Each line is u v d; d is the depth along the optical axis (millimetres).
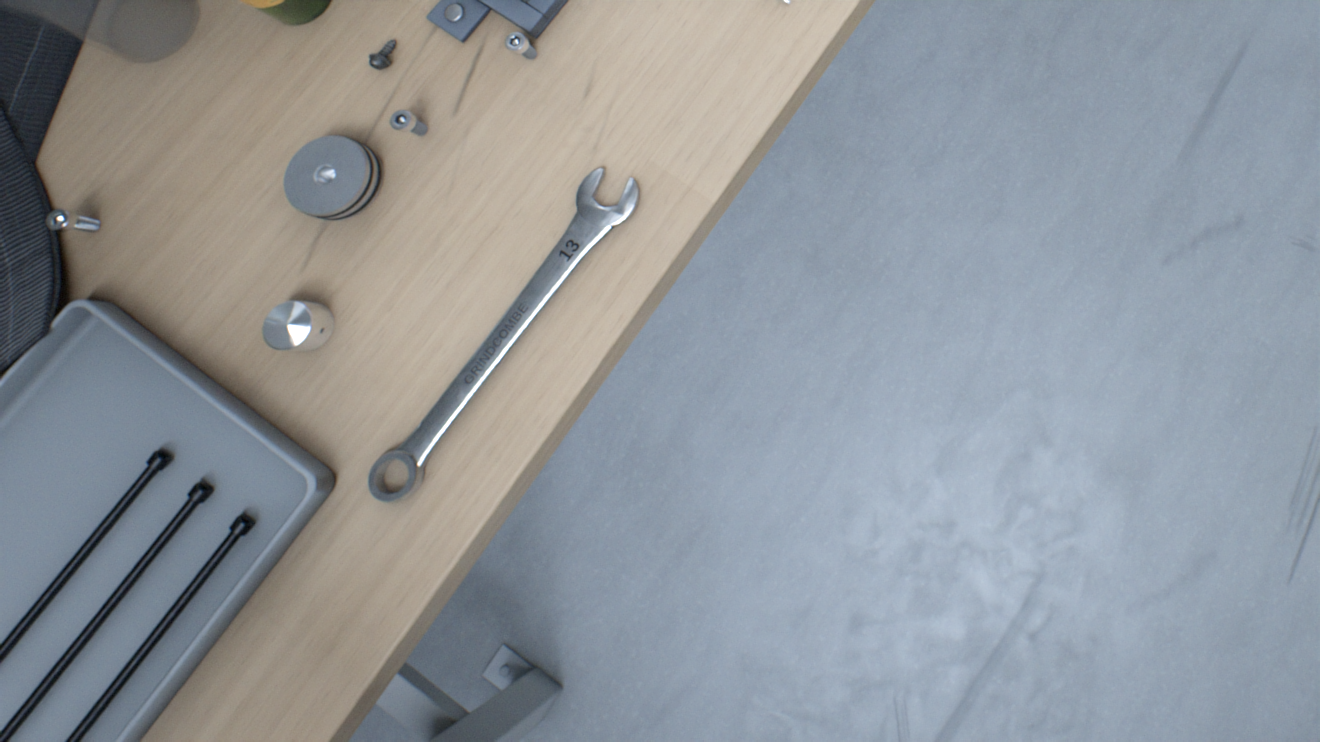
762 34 571
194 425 499
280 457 480
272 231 532
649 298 530
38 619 472
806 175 1407
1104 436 1311
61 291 520
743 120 556
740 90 561
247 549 483
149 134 546
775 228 1384
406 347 515
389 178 541
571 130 552
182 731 462
